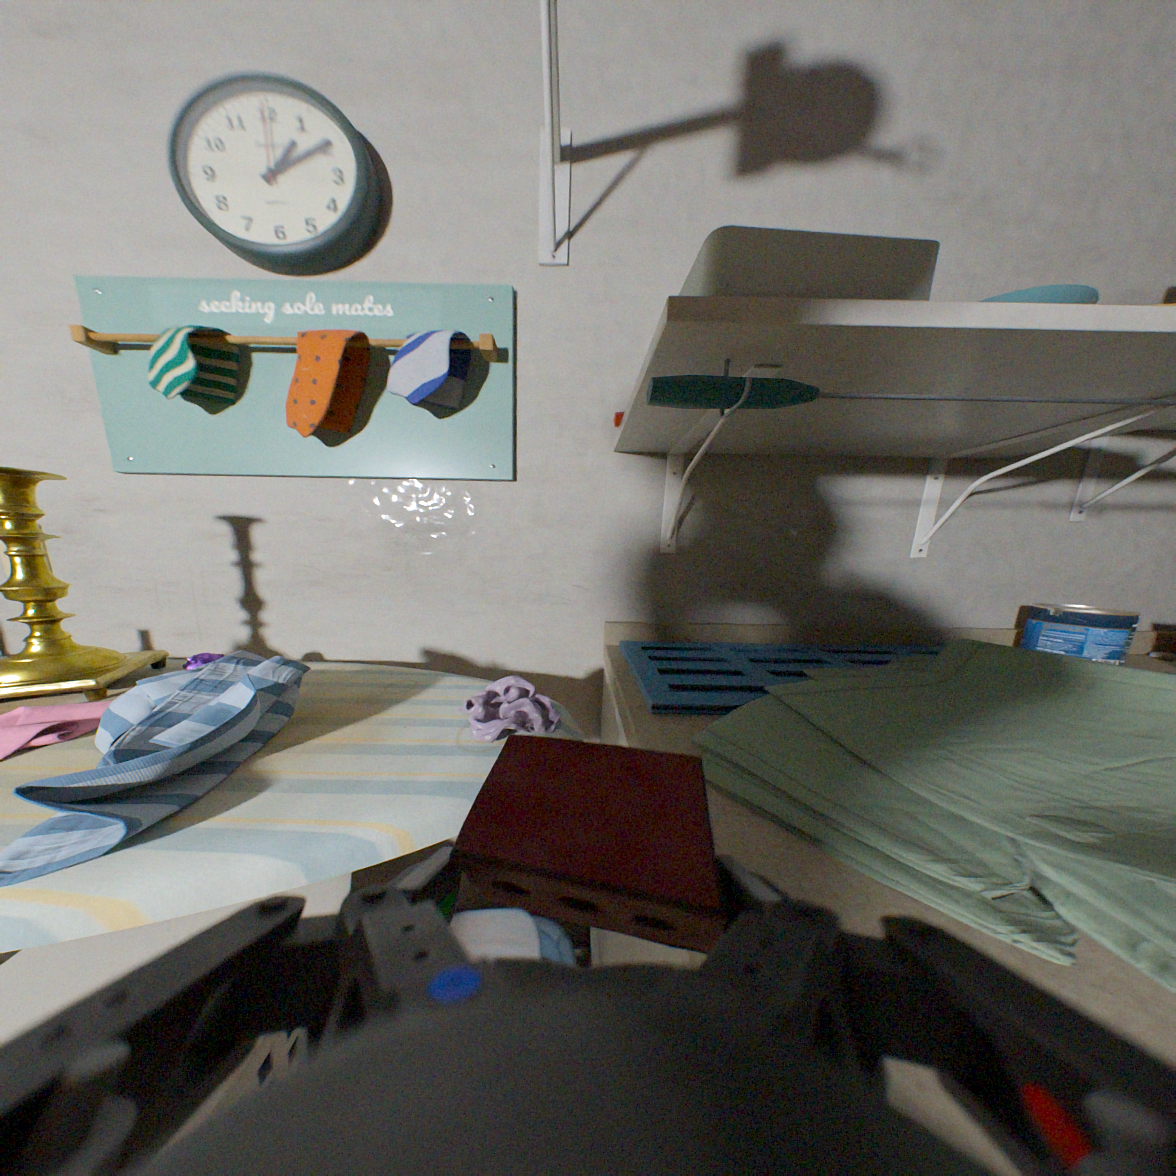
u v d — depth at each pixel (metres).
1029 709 0.272
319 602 0.565
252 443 0.509
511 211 0.465
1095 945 0.136
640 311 0.487
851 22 0.428
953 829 0.182
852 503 0.536
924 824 0.185
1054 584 0.559
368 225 0.454
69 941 0.393
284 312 0.477
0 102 0.443
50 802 0.189
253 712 0.271
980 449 0.470
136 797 0.219
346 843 0.202
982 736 0.251
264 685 0.310
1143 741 0.212
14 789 0.187
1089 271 0.478
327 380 0.443
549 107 0.356
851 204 0.463
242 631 0.574
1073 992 0.121
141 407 0.500
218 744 0.246
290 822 0.210
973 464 0.525
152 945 0.390
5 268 0.477
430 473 0.517
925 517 0.536
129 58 0.434
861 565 0.553
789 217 0.466
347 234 0.444
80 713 0.324
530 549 0.549
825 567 0.554
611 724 0.450
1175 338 0.233
